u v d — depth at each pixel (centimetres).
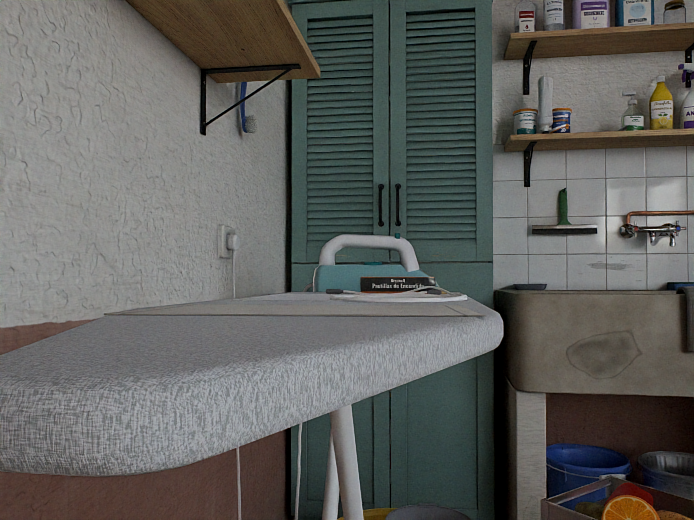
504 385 208.1
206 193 136.6
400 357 30.0
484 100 196.6
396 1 201.7
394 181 200.5
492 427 193.9
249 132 156.4
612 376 172.6
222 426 18.5
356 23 203.9
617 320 172.8
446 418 197.0
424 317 43.6
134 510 103.2
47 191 80.2
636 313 172.0
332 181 205.1
